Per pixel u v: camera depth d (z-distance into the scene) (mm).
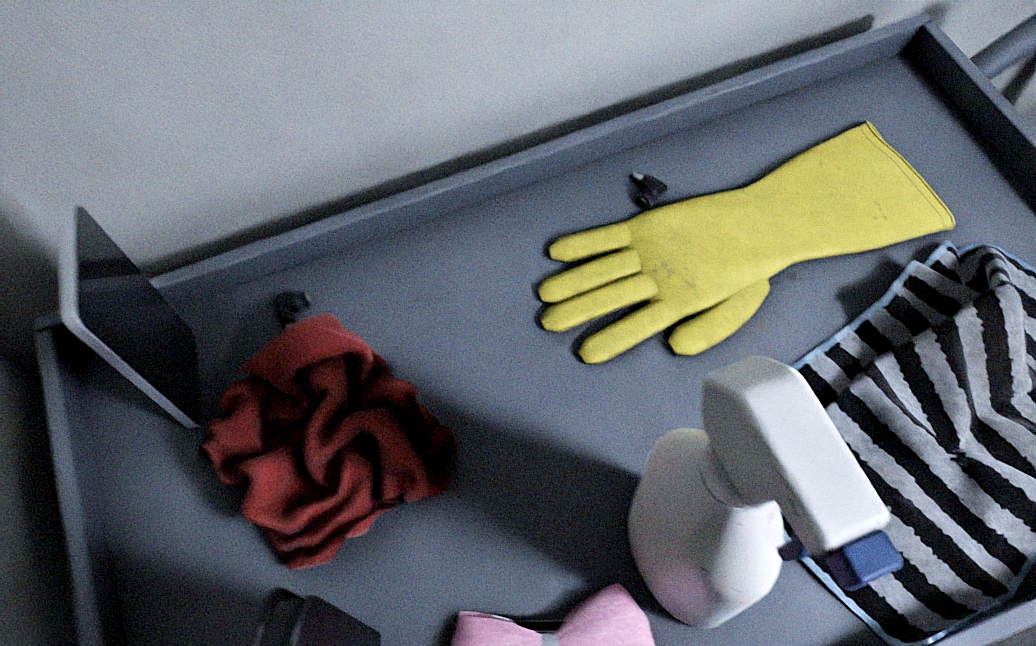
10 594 519
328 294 587
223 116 515
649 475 397
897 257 584
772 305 570
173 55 464
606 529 503
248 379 530
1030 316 556
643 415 536
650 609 481
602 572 492
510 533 504
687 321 560
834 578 480
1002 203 601
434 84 562
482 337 567
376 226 594
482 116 608
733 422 284
